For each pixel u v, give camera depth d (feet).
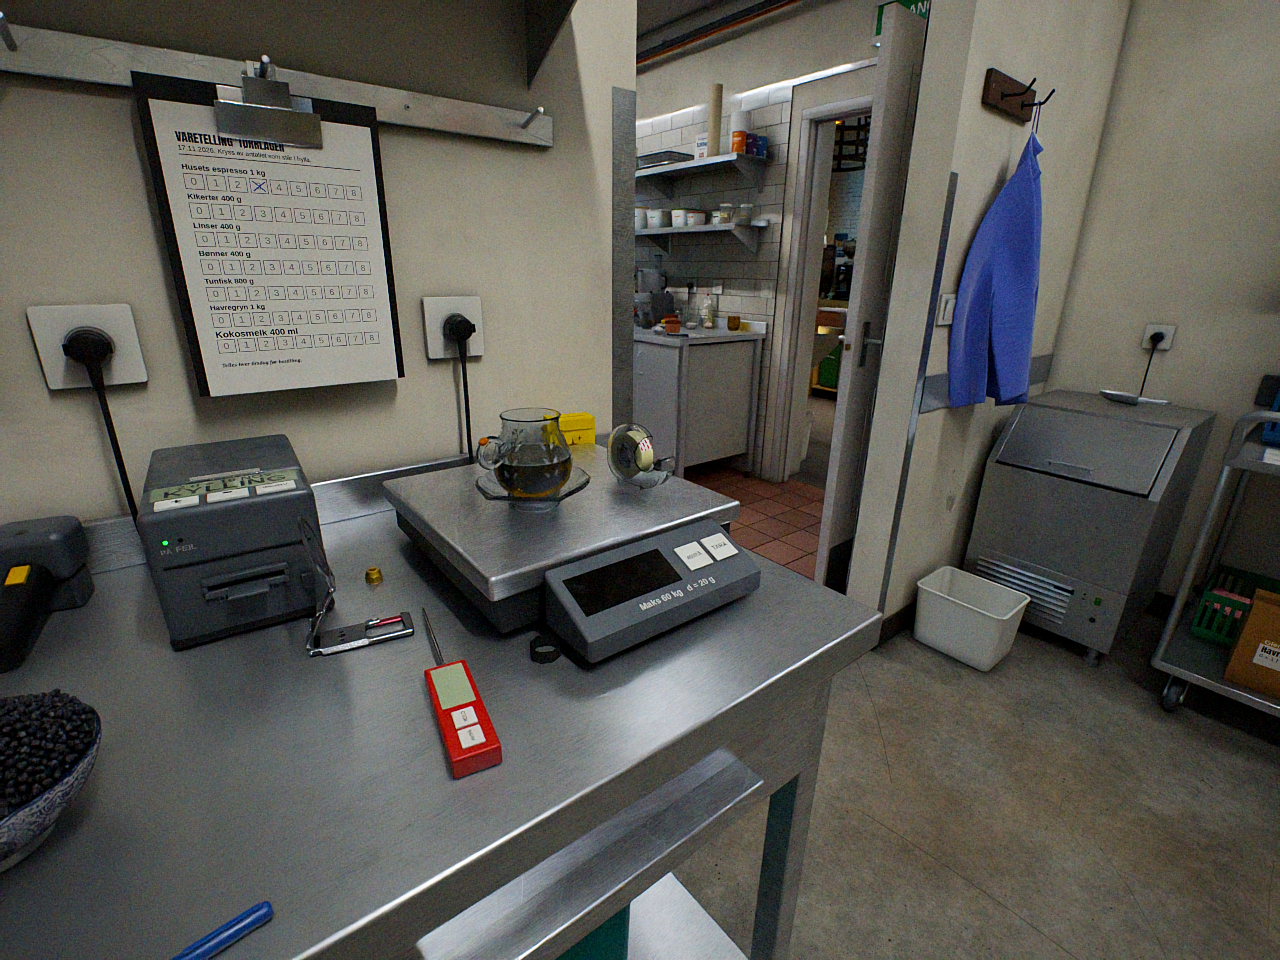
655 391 11.014
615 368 3.448
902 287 5.644
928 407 5.991
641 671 1.695
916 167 5.319
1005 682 6.236
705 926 3.124
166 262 2.092
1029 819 4.634
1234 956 3.646
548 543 1.915
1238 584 6.808
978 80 5.002
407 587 2.118
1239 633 5.503
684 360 10.390
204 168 1.992
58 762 1.077
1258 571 6.647
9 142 1.775
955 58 4.890
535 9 2.537
